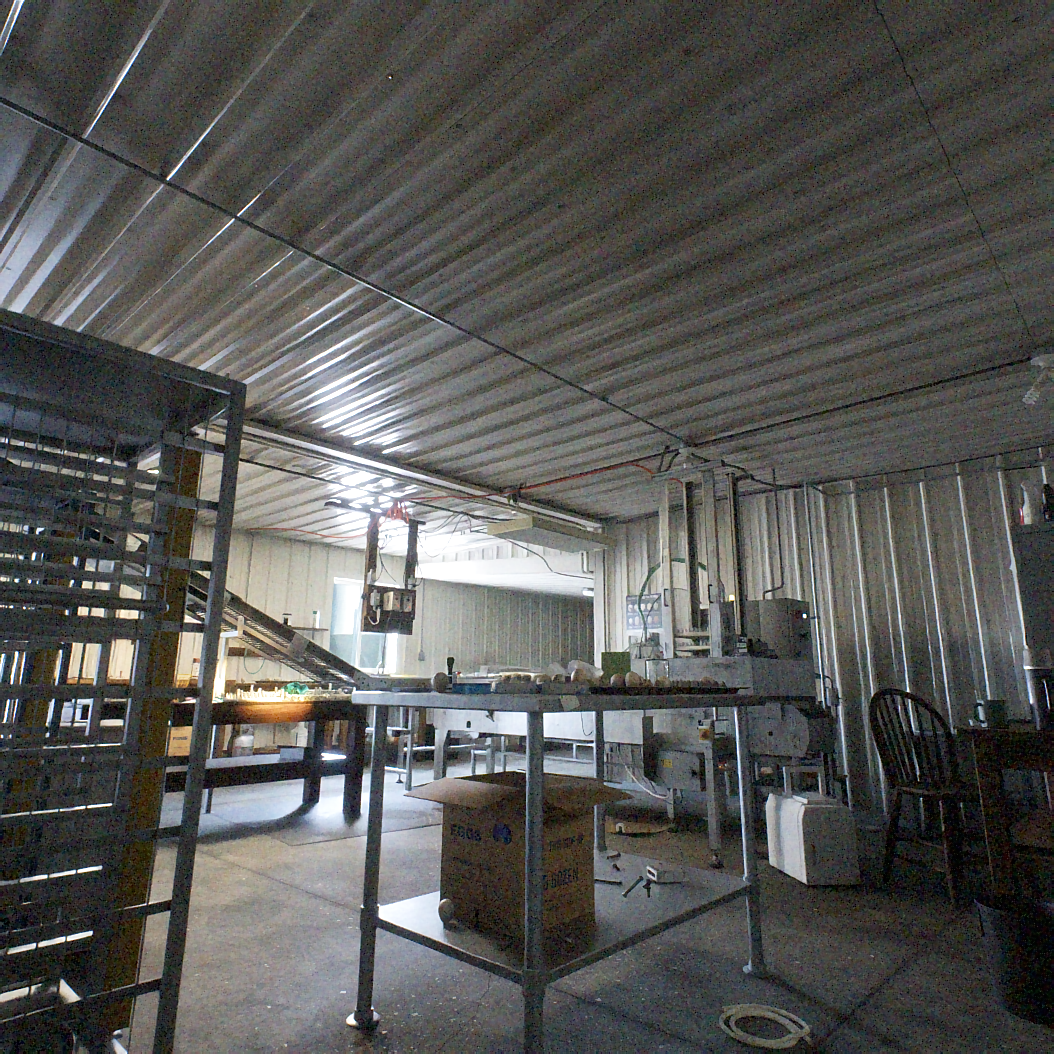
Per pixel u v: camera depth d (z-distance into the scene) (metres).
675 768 3.902
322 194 2.287
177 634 1.680
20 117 2.002
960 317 3.013
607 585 6.615
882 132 2.018
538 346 3.297
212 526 7.072
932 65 1.804
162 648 1.652
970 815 4.414
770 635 4.583
